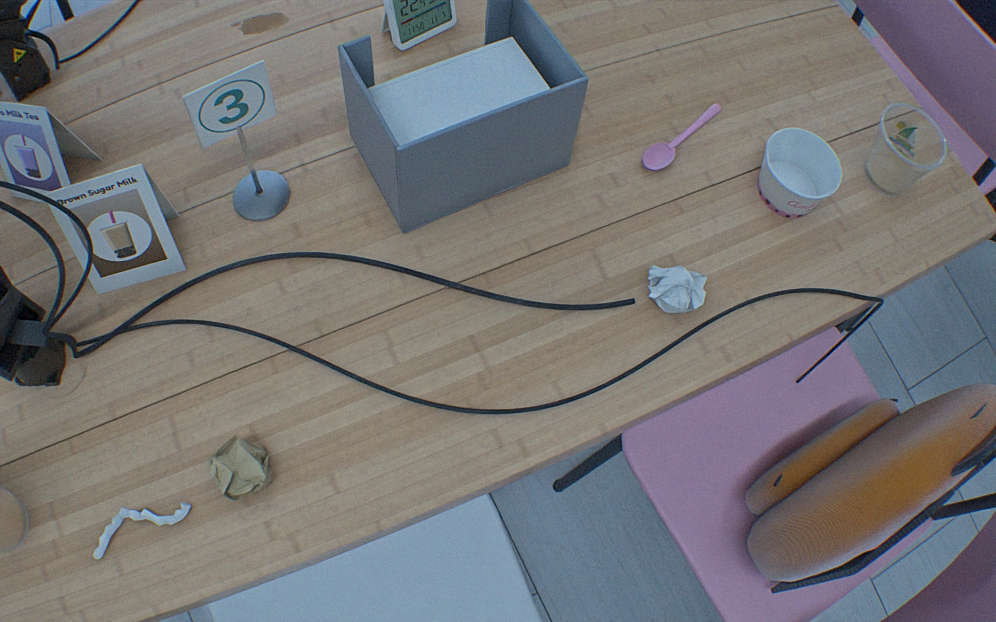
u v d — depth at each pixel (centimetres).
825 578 83.1
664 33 98.7
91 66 93.5
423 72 80.6
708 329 81.7
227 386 76.9
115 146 88.2
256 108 73.4
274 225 84.5
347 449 75.0
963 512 94.4
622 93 93.9
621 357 80.0
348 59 75.3
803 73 97.5
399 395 76.9
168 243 78.2
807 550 77.5
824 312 83.1
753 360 80.5
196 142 88.7
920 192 90.8
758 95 95.3
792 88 96.2
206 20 96.9
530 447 75.9
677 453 105.3
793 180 89.5
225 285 81.4
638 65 96.0
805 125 93.8
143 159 87.5
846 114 95.1
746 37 99.5
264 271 82.2
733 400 108.7
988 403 69.5
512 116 75.1
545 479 149.2
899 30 112.6
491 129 75.3
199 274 81.8
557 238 85.2
